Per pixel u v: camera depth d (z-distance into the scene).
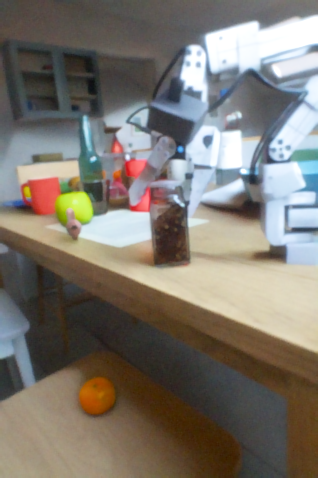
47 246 0.573
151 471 0.464
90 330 1.775
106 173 3.717
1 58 3.193
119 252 0.484
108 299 0.554
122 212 0.820
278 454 0.976
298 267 0.367
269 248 0.441
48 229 0.696
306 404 0.276
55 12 3.441
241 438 1.040
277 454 0.976
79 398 0.572
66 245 0.551
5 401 0.627
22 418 0.581
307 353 0.225
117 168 6.748
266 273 0.358
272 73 5.281
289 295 0.302
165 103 0.276
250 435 1.048
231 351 0.355
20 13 3.237
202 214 0.710
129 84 6.620
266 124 5.965
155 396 0.606
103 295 0.565
